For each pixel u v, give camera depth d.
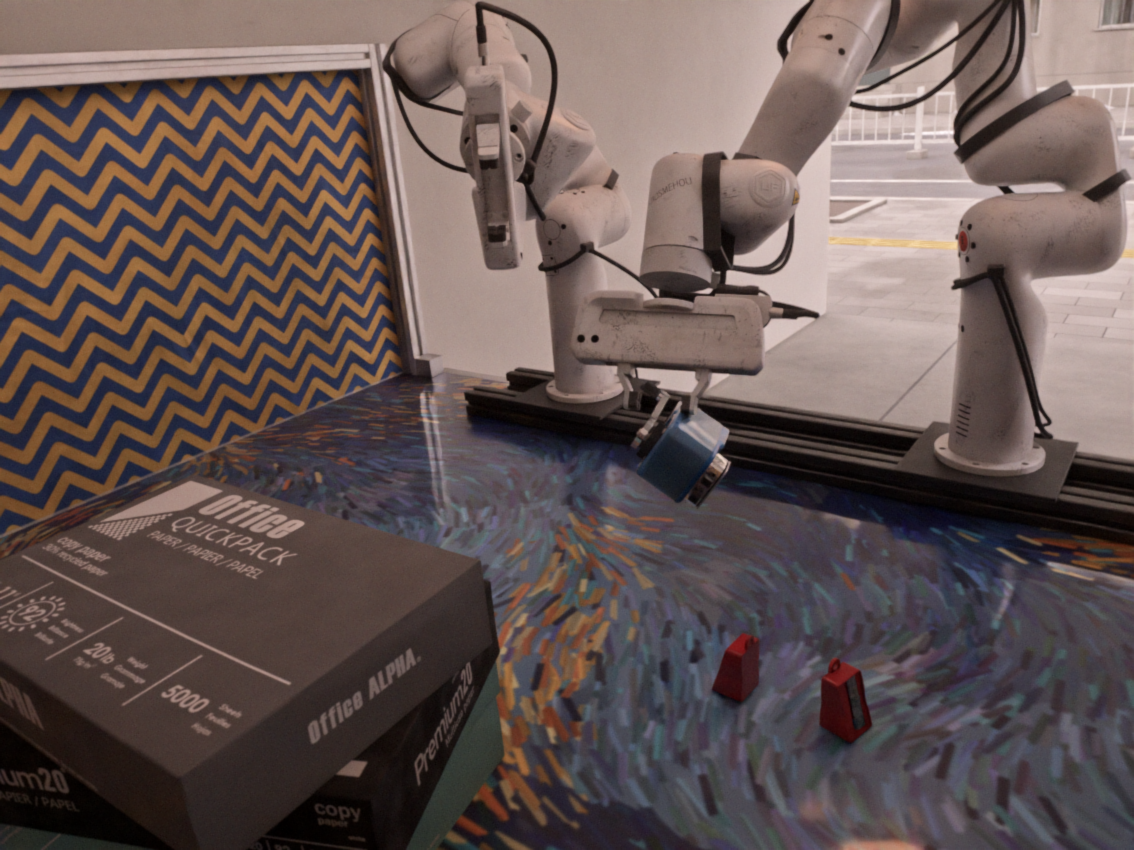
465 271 2.490
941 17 0.961
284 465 1.334
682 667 0.803
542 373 1.532
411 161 2.258
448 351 2.489
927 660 0.783
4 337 1.135
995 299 0.951
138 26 1.643
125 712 0.419
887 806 0.632
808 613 0.866
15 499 1.180
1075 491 0.972
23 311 1.149
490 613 0.627
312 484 1.259
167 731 0.404
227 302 1.395
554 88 0.905
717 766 0.683
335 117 1.503
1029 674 0.753
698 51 3.326
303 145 1.461
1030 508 0.988
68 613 0.510
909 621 0.840
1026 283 0.940
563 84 2.704
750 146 0.990
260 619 0.489
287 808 0.430
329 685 0.442
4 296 1.127
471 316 2.542
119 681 0.443
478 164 0.835
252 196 1.399
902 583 0.902
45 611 0.514
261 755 0.412
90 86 1.169
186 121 1.288
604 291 0.907
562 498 1.152
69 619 0.503
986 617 0.835
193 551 0.572
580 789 0.672
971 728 0.698
